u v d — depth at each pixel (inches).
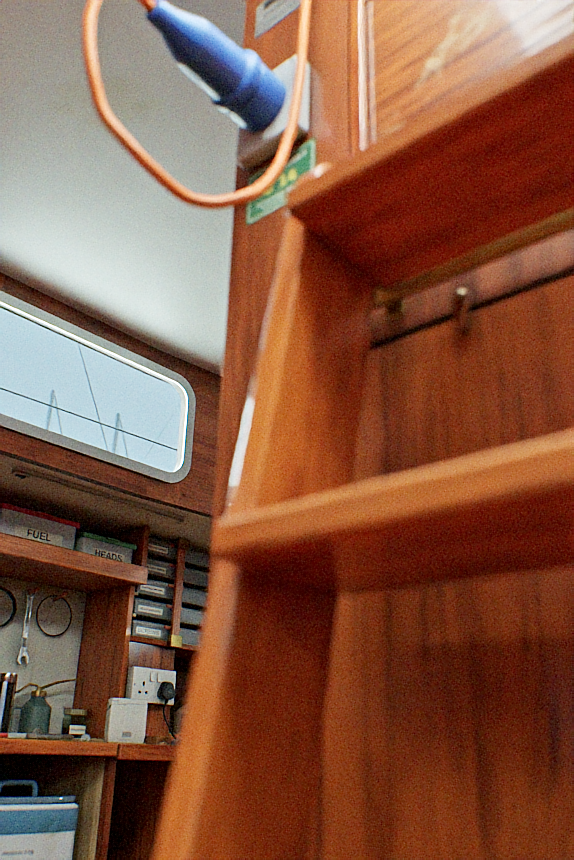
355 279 22.84
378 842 20.24
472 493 12.22
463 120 17.73
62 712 83.02
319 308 21.03
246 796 14.99
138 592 84.89
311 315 20.66
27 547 73.60
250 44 37.28
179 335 78.85
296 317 20.12
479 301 23.48
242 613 16.09
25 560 74.74
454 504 12.45
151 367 79.02
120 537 87.89
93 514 82.64
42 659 82.76
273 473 17.92
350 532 13.79
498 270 23.36
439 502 12.57
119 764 76.34
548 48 16.48
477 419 22.27
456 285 24.26
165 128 55.48
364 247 22.16
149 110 54.02
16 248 66.04
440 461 22.66
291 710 16.49
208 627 16.23
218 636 15.90
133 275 70.10
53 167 58.36
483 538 13.79
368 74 31.27
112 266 68.84
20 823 57.36
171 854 13.94
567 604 18.90
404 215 20.83
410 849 19.60
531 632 19.28
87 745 61.48
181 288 72.15
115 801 75.09
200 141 56.66
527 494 11.72
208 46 29.63
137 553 84.90
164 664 85.44
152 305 74.21
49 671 83.04
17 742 57.28
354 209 20.65
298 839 15.74
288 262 21.32
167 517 80.92
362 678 22.12
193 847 13.80
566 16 25.31
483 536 13.67
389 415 24.48
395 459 23.78
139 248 66.93
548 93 16.93
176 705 86.52
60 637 84.98
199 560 92.70
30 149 56.72
